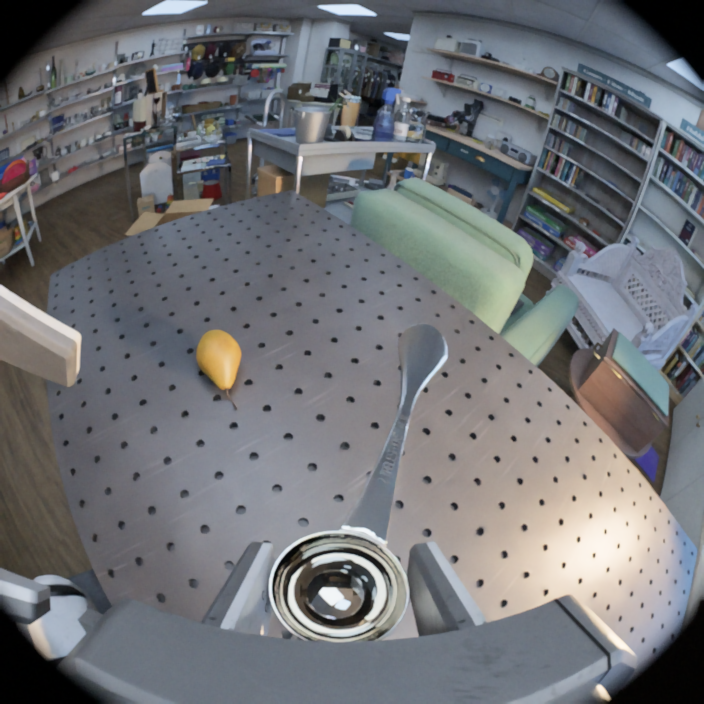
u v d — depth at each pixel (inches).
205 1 61.55
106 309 19.98
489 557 12.69
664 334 43.42
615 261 61.92
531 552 12.78
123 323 19.38
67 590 9.47
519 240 28.54
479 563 12.47
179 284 22.92
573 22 35.01
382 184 95.83
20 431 33.83
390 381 19.63
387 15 97.35
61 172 100.43
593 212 80.06
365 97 206.08
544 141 74.03
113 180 115.88
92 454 12.80
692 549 10.17
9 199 44.62
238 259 25.98
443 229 30.41
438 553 3.53
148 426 14.91
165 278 23.21
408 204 33.53
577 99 56.94
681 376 63.82
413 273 28.04
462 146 91.11
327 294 24.31
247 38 116.08
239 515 12.94
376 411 18.05
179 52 92.36
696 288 54.59
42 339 2.38
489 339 23.67
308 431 16.61
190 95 126.93
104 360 17.01
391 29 130.50
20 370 41.87
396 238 32.17
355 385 19.07
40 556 21.52
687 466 37.43
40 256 69.18
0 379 38.25
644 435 24.69
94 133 101.49
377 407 18.24
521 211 94.44
